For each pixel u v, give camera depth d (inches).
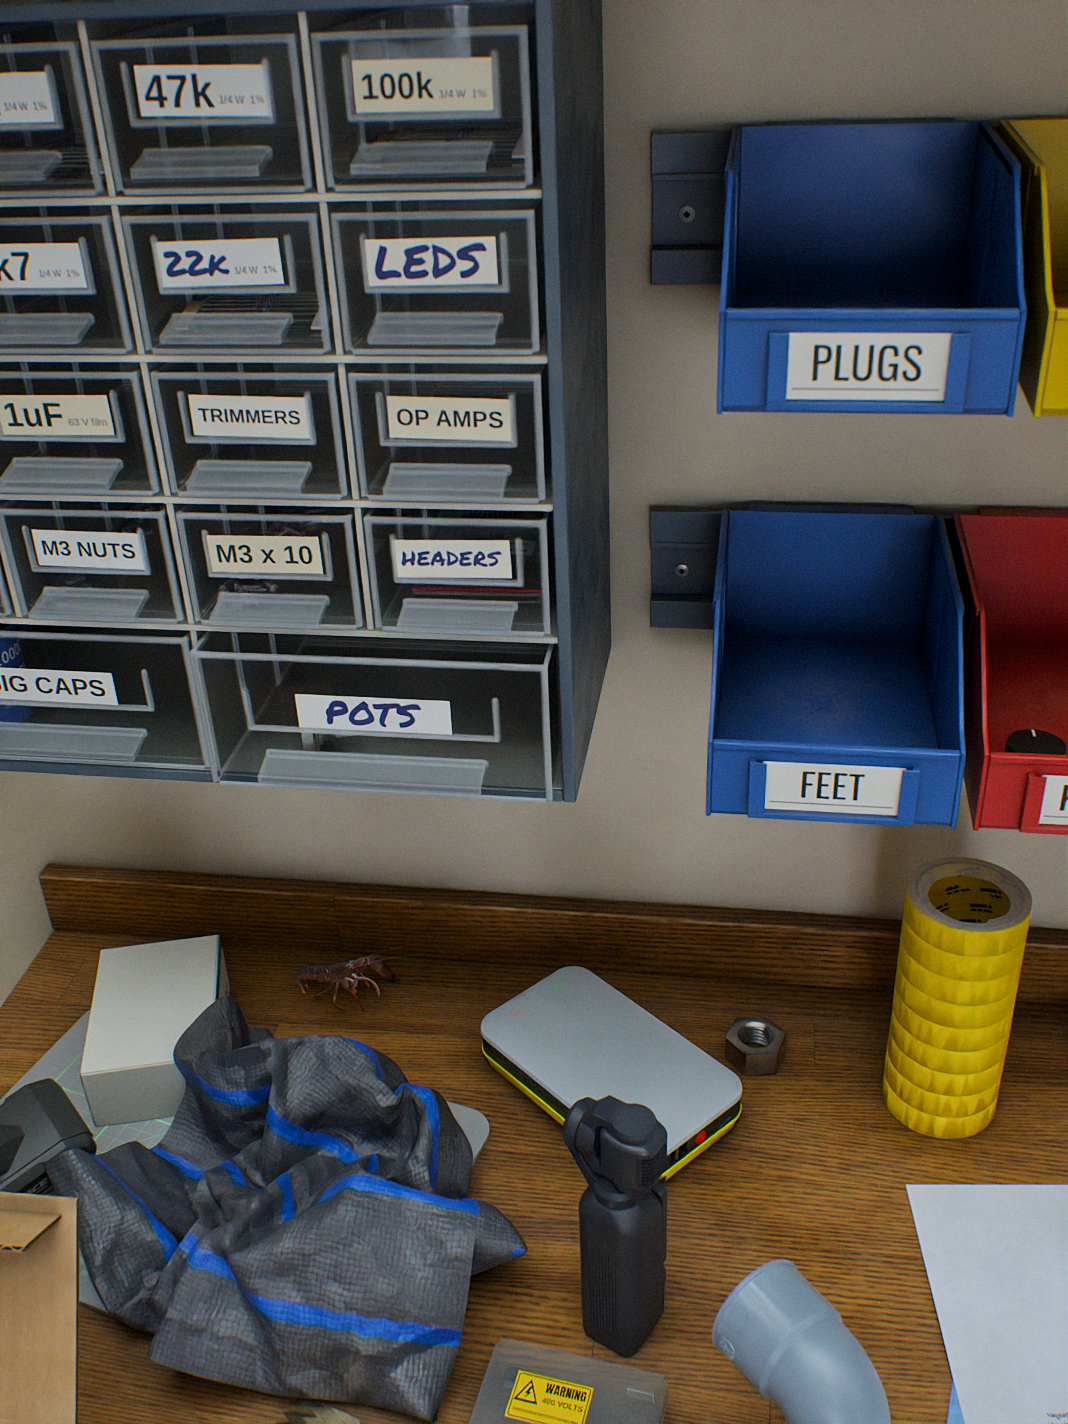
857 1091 30.32
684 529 28.00
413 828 33.51
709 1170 28.65
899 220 24.25
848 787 22.98
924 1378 24.48
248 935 35.31
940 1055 27.98
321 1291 23.88
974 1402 23.98
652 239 25.53
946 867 28.12
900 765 22.65
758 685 27.17
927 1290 26.00
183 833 34.75
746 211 24.57
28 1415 21.38
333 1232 24.04
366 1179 24.50
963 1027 27.47
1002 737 25.20
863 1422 20.63
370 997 33.60
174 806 34.35
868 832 31.49
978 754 22.87
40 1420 21.36
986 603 27.61
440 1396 24.01
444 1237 24.00
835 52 23.59
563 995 31.45
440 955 34.61
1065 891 31.46
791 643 28.55
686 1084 28.96
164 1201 27.51
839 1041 31.65
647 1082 29.06
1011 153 20.70
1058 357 19.00
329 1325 23.81
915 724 25.70
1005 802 22.70
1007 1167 28.37
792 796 23.24
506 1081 31.04
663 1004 32.94
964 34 23.15
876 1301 25.85
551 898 33.75
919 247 24.42
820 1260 26.67
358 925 34.54
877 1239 27.02
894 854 31.68
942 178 23.78
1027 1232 26.95
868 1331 25.32
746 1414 24.05
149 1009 31.03
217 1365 24.14
